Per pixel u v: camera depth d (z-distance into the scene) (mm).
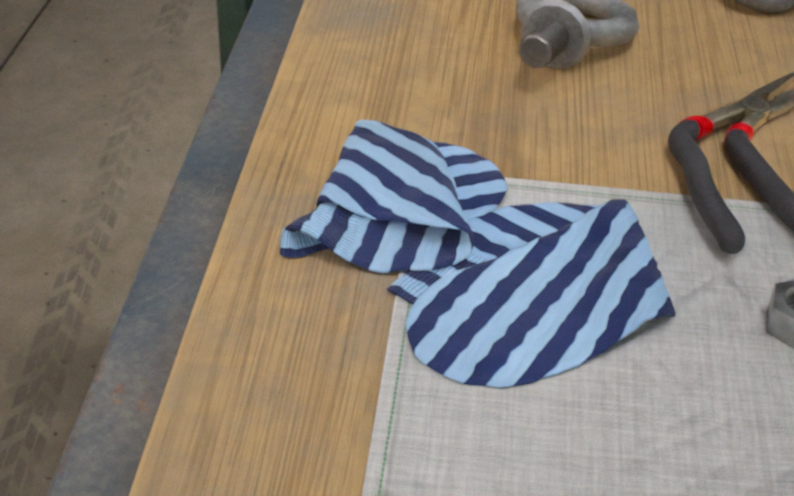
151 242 608
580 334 524
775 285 533
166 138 2164
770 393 503
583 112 670
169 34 2456
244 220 588
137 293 577
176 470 466
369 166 598
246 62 744
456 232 574
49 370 1708
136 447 502
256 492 459
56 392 1675
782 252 577
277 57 750
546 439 482
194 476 464
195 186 644
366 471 467
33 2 2561
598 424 489
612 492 461
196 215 625
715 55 725
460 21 747
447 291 542
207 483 461
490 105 673
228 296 545
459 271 554
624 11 722
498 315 532
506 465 471
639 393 503
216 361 513
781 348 525
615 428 487
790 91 682
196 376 506
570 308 535
